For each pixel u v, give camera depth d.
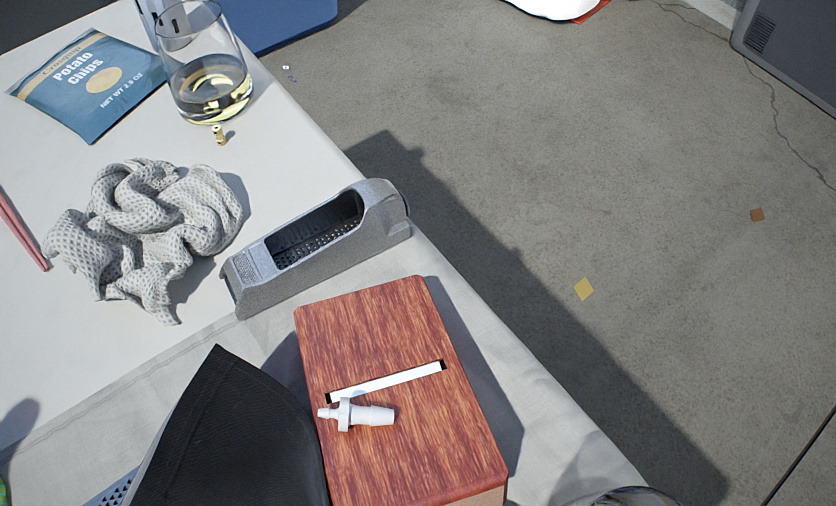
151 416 0.372
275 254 0.445
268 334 0.408
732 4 1.963
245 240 0.456
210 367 0.317
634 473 0.353
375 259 0.443
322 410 0.302
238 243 0.454
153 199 0.466
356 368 0.338
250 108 0.545
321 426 0.311
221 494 0.309
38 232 0.464
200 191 0.454
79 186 0.493
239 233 0.460
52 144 0.527
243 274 0.401
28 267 0.443
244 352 0.400
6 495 0.334
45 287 0.432
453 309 0.417
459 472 0.284
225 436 0.315
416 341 0.350
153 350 0.401
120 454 0.356
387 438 0.302
